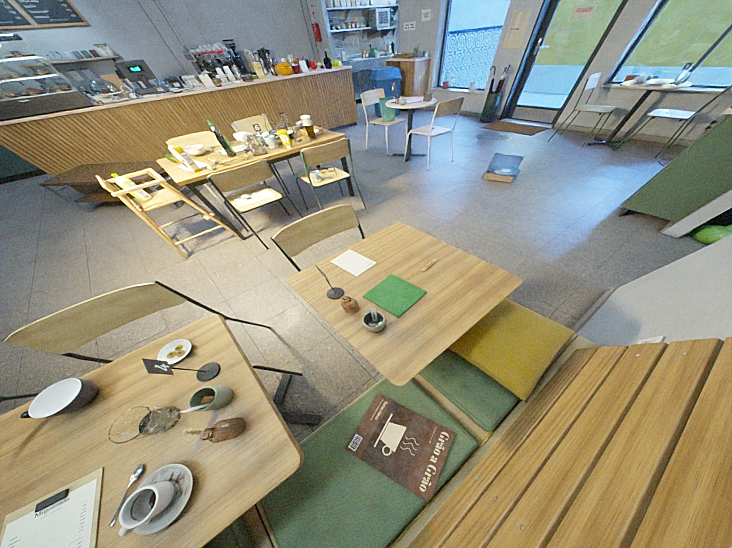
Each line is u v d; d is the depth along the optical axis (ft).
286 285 5.548
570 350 2.890
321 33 14.785
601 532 1.033
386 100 9.184
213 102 9.848
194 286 5.727
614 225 6.276
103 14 10.737
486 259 5.708
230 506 1.400
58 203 9.546
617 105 9.866
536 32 10.169
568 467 1.408
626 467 1.198
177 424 1.724
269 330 4.721
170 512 1.375
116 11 10.874
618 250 5.624
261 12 13.568
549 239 6.060
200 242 6.993
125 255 6.791
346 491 2.030
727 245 2.840
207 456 1.577
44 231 8.054
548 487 1.379
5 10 9.423
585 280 5.067
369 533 1.852
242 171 4.714
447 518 1.674
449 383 2.582
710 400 1.216
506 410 2.372
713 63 11.820
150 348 2.179
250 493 1.434
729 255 2.605
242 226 7.448
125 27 11.307
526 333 2.586
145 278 6.047
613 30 8.639
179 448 1.619
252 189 6.275
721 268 2.493
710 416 1.151
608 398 1.673
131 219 8.233
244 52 14.320
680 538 0.866
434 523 1.713
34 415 1.679
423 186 8.496
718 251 2.873
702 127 8.777
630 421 1.406
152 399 1.859
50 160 8.356
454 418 2.475
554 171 8.630
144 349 2.175
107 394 1.910
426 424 2.317
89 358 2.661
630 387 1.630
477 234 6.394
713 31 11.247
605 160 8.976
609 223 6.348
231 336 2.224
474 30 13.560
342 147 5.592
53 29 10.295
